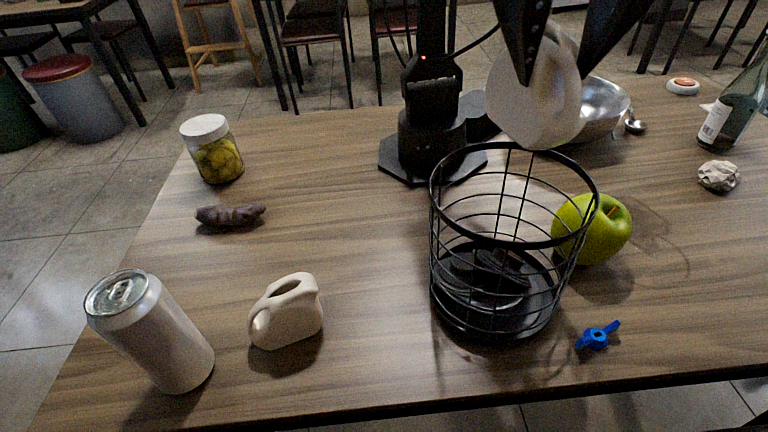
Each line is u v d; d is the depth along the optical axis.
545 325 0.442
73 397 0.445
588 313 0.471
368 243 0.587
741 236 0.540
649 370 0.416
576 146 0.730
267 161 0.777
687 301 0.473
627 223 0.472
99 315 0.339
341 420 0.420
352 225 0.619
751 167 0.646
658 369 0.416
